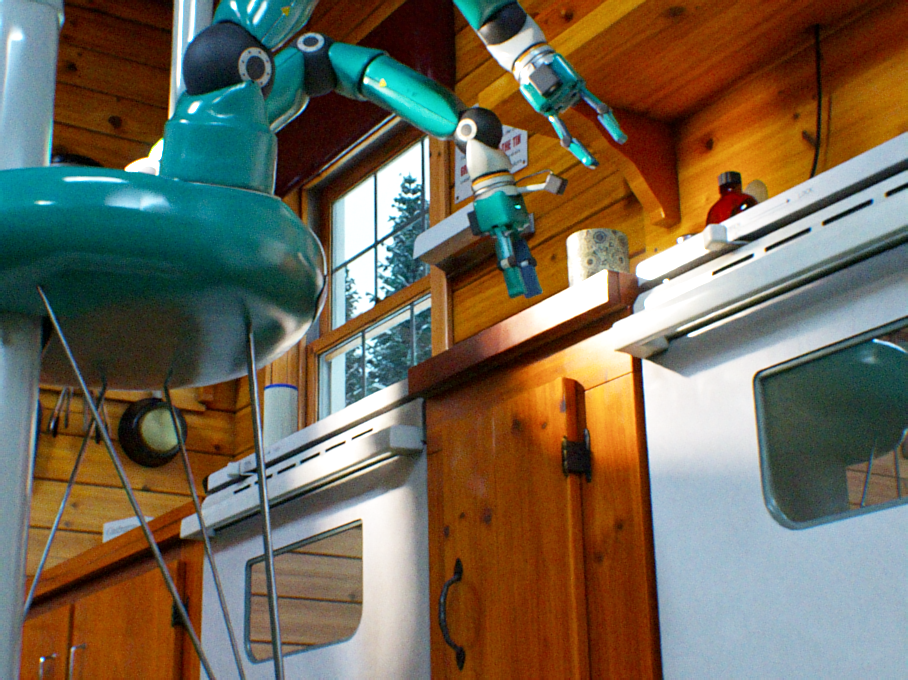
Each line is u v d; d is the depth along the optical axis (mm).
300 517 2464
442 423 2136
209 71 1757
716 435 1668
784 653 1534
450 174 3619
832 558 1501
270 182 1790
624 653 1732
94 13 4560
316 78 2265
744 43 2617
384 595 2205
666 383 1752
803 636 1516
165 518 2938
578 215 3155
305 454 2480
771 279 1561
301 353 4317
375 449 2191
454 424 2071
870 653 1443
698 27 2564
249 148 1755
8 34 1860
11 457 1692
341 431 2438
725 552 1628
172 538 2918
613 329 1770
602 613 1776
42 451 4092
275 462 2621
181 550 2932
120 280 1665
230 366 1948
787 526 1562
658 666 1697
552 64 2052
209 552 1964
